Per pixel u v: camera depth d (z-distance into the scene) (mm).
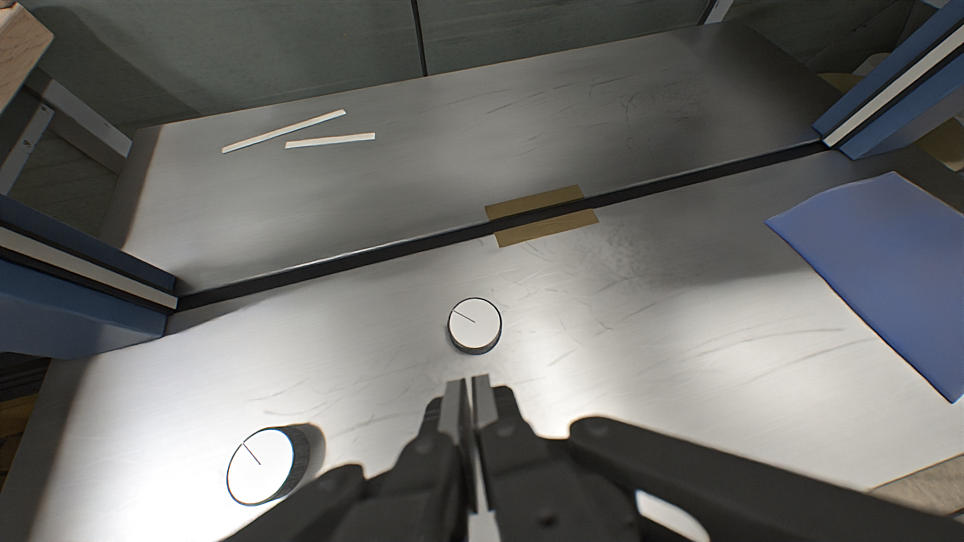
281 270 321
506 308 295
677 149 391
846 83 632
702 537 213
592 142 401
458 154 395
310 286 310
